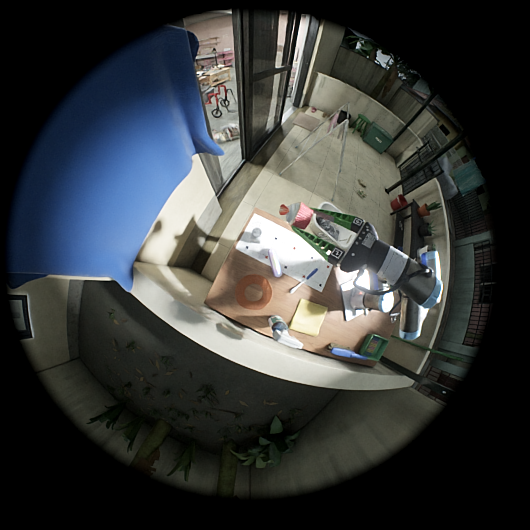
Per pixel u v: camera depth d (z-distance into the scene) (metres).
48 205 0.086
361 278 0.616
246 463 0.537
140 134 0.239
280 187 1.503
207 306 0.644
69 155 0.087
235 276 0.630
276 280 0.628
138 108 0.169
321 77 1.056
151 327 1.228
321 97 1.495
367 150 1.670
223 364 1.188
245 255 0.642
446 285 0.507
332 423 0.748
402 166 1.516
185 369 1.166
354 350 0.571
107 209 0.275
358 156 1.627
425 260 0.236
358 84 1.631
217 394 1.122
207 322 0.506
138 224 0.432
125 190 0.308
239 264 0.637
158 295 0.517
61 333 0.722
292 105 1.807
